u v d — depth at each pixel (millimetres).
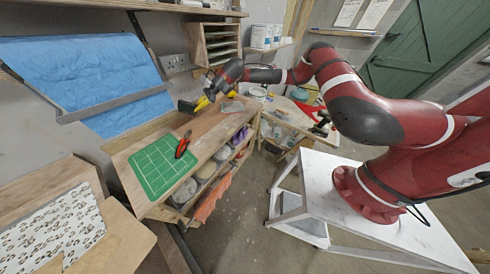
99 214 385
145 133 630
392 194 330
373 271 840
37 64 239
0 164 345
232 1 730
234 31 689
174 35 557
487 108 192
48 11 306
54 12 313
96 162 528
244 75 646
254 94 1080
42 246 328
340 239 961
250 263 854
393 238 356
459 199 1208
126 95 352
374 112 262
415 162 294
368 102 276
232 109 837
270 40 824
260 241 940
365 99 283
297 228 842
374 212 396
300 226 789
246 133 1046
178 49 598
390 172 332
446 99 1459
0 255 315
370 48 1669
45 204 404
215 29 688
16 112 330
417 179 292
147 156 551
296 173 1373
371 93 292
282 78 630
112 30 403
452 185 256
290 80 633
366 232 365
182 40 595
